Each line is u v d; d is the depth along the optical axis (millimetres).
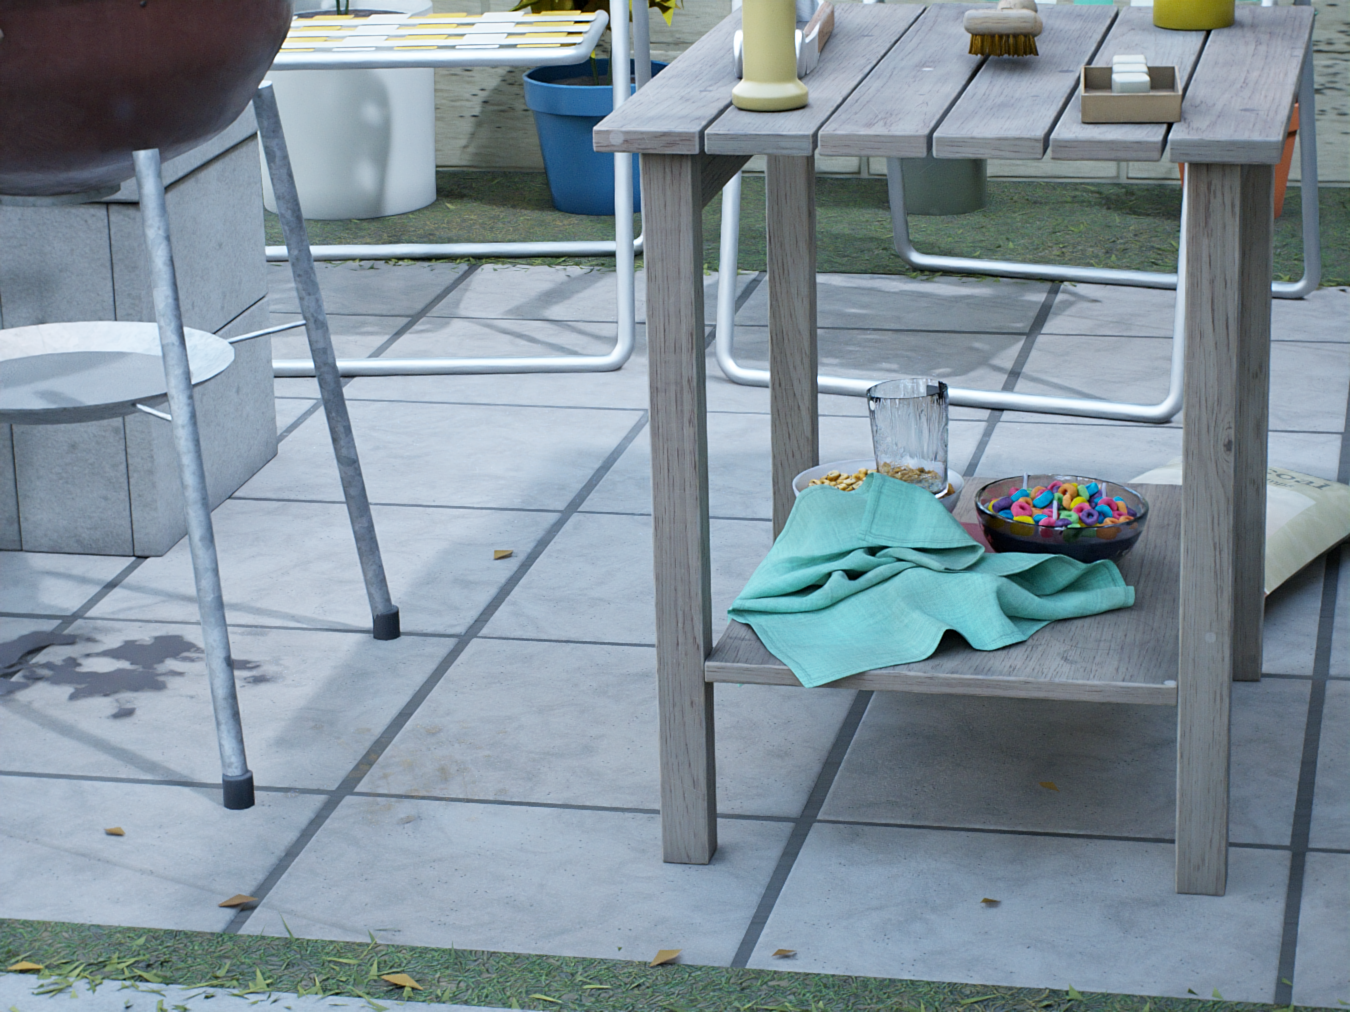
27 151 2936
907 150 2623
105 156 2967
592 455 4016
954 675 2773
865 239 5025
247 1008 2629
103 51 2882
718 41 3022
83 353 3273
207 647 2992
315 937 2752
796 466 3279
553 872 2863
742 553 3654
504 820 2972
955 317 4584
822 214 5189
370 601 3411
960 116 2675
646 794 3020
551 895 2819
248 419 3941
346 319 4659
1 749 3166
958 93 2780
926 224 5107
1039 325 4536
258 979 2675
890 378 4302
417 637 3427
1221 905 2764
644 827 2949
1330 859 2845
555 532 3746
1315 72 5234
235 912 2804
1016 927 2734
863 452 3995
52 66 2874
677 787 2852
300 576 3617
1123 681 2746
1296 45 2928
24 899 2837
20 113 2902
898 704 3213
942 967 2668
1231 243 2622
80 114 2915
